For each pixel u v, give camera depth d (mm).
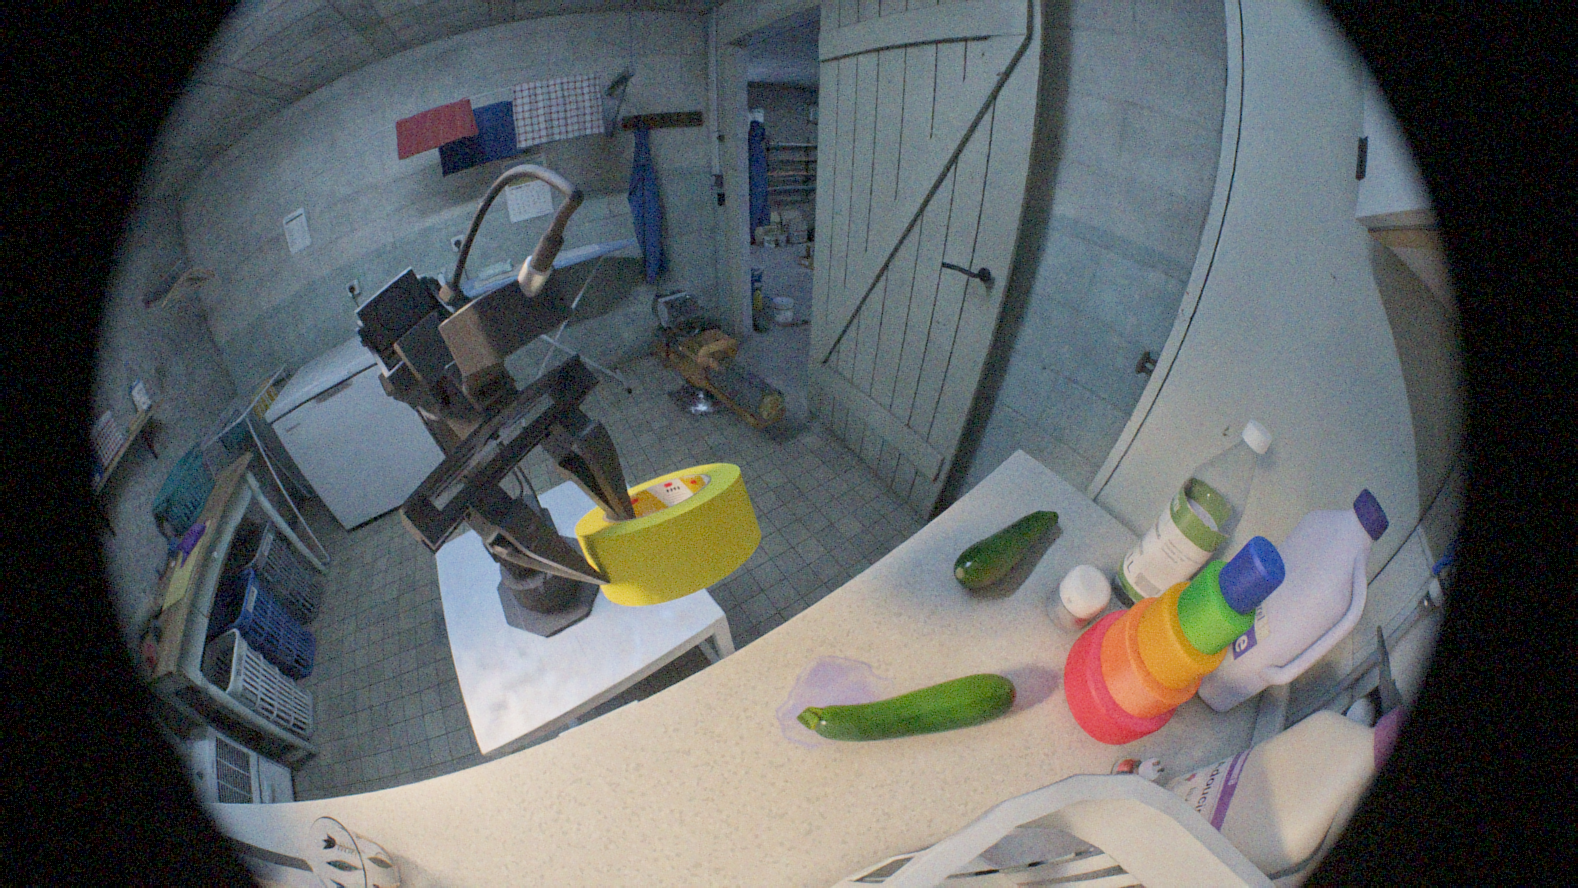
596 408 2218
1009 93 670
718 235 2460
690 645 572
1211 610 172
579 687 472
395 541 1354
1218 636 161
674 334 2206
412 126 849
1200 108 353
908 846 204
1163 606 225
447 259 1590
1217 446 316
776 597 1334
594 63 1440
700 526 218
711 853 204
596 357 2492
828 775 263
